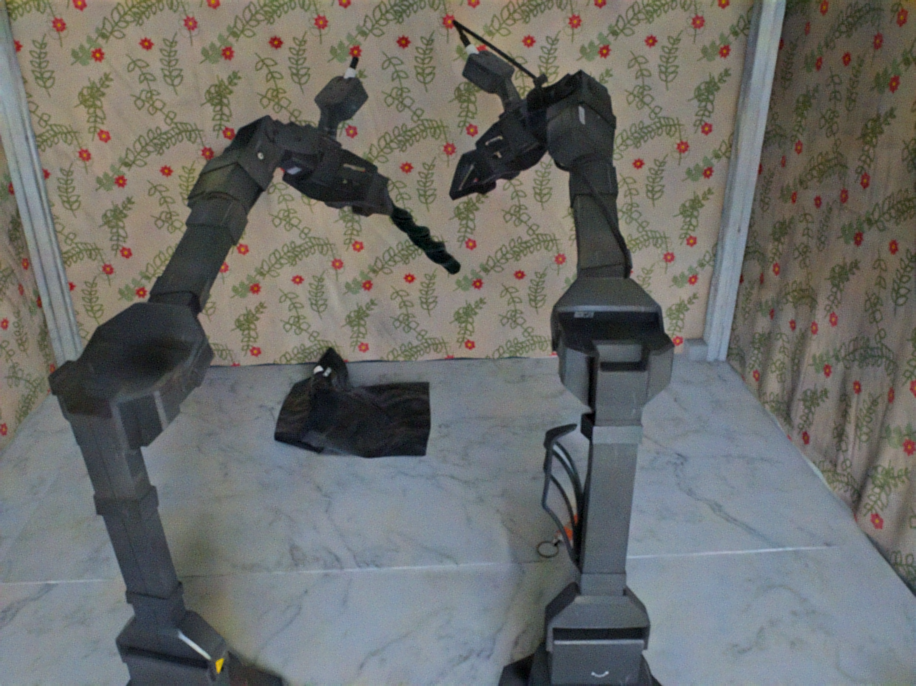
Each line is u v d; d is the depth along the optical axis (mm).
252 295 1533
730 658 928
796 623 977
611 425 684
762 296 1450
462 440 1344
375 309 1567
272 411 1428
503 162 891
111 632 961
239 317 1546
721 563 1075
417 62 1360
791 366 1348
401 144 1420
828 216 1214
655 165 1475
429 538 1117
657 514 1166
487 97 1393
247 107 1377
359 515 1163
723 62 1394
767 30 1341
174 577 710
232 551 1091
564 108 825
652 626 974
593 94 833
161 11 1298
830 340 1219
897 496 1068
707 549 1097
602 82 1395
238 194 763
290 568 1061
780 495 1207
